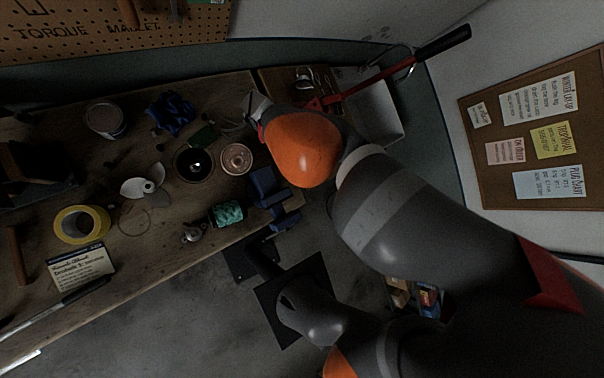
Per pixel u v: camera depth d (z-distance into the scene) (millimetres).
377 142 1538
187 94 614
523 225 1108
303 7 520
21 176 320
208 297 1371
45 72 350
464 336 138
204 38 466
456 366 126
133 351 1088
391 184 192
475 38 946
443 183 1488
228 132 681
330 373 364
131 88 537
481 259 159
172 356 1200
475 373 111
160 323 1189
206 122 644
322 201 1960
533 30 759
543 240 1041
